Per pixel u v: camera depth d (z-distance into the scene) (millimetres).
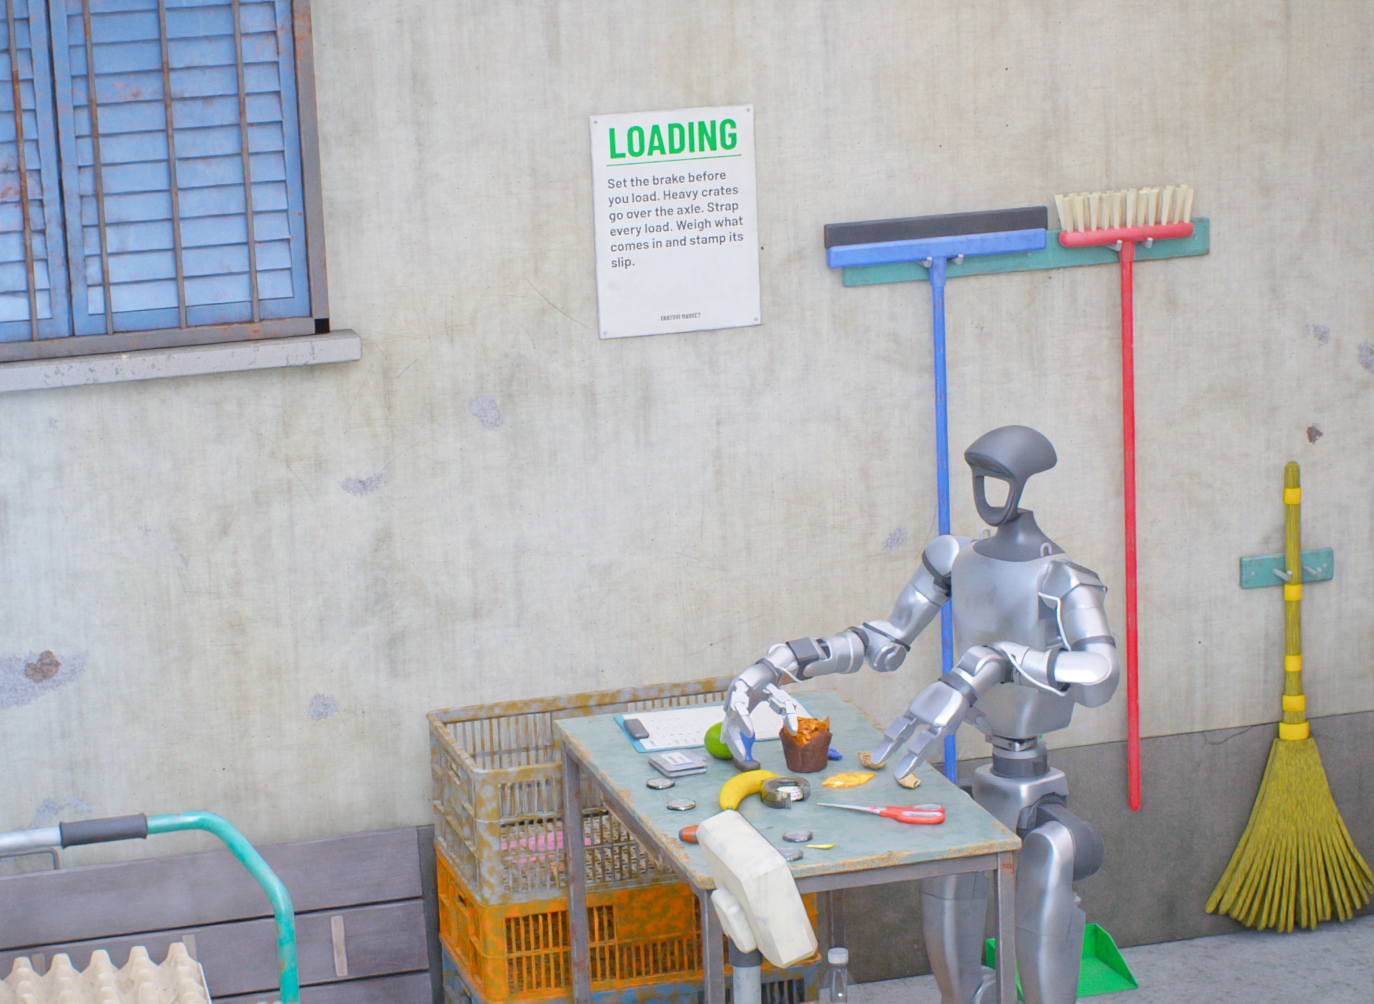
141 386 6957
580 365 7164
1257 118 7416
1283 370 7539
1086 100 7317
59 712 7040
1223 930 7757
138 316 6905
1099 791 7622
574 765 6611
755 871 5296
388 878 7210
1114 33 7304
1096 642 5979
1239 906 7672
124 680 7060
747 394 7261
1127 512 7453
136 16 6811
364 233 7006
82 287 6868
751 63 7130
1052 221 7349
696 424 7247
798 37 7144
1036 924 6167
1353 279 7538
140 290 6909
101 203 6829
